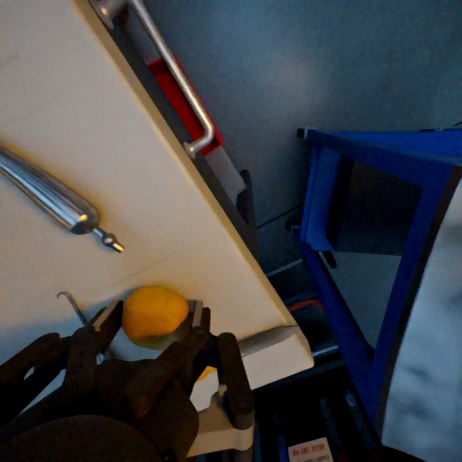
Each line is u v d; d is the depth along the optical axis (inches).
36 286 9.46
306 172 40.41
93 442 3.64
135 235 8.57
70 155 7.73
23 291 9.55
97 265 9.05
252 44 34.87
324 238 34.80
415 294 12.65
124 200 8.15
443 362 13.78
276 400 25.84
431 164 12.07
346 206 28.98
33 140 7.64
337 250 30.94
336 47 34.63
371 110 37.00
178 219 8.29
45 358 6.73
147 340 7.86
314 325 50.84
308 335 51.77
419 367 14.02
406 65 35.15
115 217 8.37
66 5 6.54
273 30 34.26
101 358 9.92
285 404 25.13
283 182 41.12
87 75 6.97
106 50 6.84
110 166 7.79
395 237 30.01
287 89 36.50
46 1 6.56
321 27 34.00
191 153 12.08
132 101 7.12
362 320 49.83
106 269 9.09
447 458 15.69
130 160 7.69
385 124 37.56
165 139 7.52
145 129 7.36
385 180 27.78
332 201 32.61
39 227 8.62
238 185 29.55
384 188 28.09
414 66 35.19
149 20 10.52
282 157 39.76
